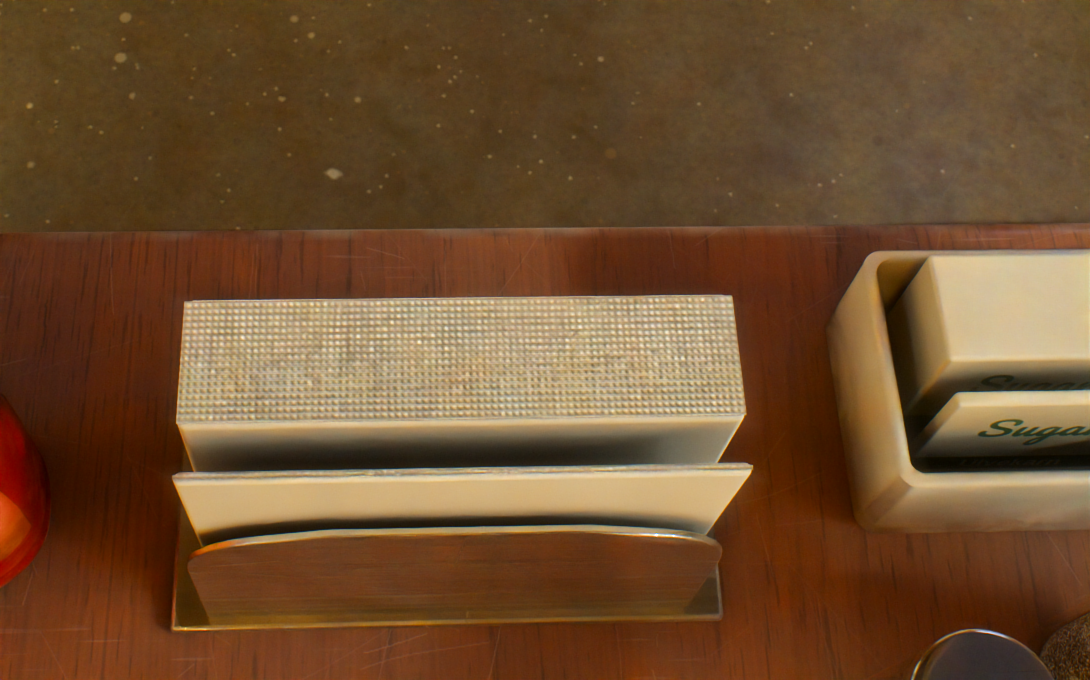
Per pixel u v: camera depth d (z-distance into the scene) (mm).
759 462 468
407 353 362
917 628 446
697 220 1332
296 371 359
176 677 430
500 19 1427
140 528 450
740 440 472
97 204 1314
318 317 365
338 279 492
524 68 1402
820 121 1388
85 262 491
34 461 428
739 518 460
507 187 1340
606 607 440
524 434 362
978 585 453
